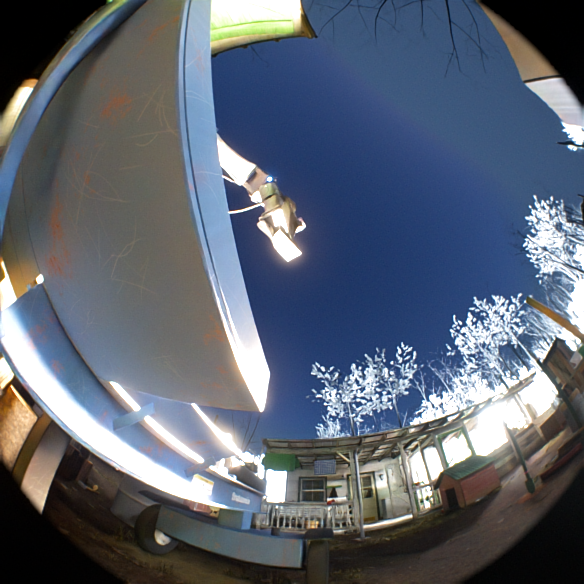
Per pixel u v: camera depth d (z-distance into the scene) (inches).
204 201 4.58
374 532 59.94
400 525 60.57
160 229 4.23
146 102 2.65
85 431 7.23
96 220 4.07
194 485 17.28
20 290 6.47
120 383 8.42
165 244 4.41
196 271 4.72
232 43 32.07
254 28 23.04
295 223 18.55
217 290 5.18
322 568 9.01
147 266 4.72
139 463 11.15
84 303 5.68
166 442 15.52
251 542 14.95
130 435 11.85
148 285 5.00
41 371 5.24
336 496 173.07
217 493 21.19
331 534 15.76
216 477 23.02
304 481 207.81
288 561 11.25
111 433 9.80
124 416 9.91
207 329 5.57
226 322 5.54
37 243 4.38
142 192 3.78
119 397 11.30
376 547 28.51
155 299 5.21
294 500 176.70
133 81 2.20
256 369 7.72
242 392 6.98
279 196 18.66
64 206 3.73
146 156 3.36
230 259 6.22
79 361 9.16
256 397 7.20
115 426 8.87
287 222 16.08
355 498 102.98
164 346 6.15
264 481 39.64
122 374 7.79
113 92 2.21
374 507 146.71
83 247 4.49
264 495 35.16
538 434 61.17
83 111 2.20
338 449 152.56
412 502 83.26
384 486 173.25
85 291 5.37
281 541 15.48
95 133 2.76
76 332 6.84
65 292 5.56
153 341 6.10
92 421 8.40
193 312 5.32
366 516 136.86
